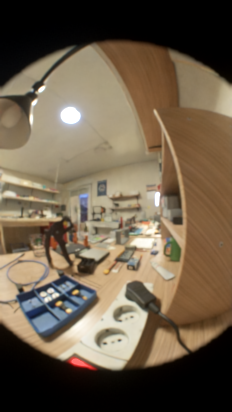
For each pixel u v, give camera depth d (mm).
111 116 1147
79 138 1622
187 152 70
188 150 70
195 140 65
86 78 361
